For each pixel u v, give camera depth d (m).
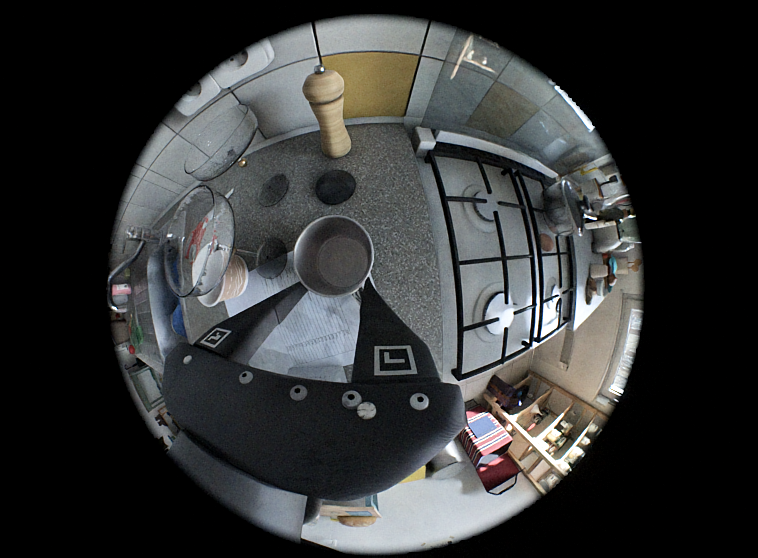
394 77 0.125
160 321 0.252
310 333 0.246
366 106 0.191
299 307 0.244
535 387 1.125
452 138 0.225
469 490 0.460
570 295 0.293
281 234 0.237
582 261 0.281
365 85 0.141
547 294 0.306
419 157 0.279
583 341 0.616
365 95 0.163
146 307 0.214
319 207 0.239
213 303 0.167
